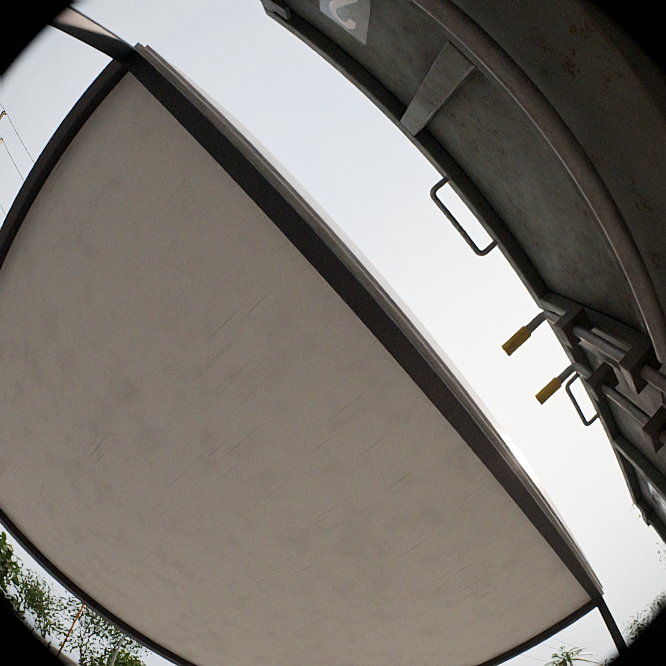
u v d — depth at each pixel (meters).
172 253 0.522
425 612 0.741
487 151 0.444
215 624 0.784
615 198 0.225
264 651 0.822
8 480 0.685
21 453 0.649
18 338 0.566
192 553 0.692
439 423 0.588
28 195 0.462
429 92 0.378
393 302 0.564
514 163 0.403
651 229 0.202
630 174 0.186
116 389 0.586
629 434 0.652
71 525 0.704
